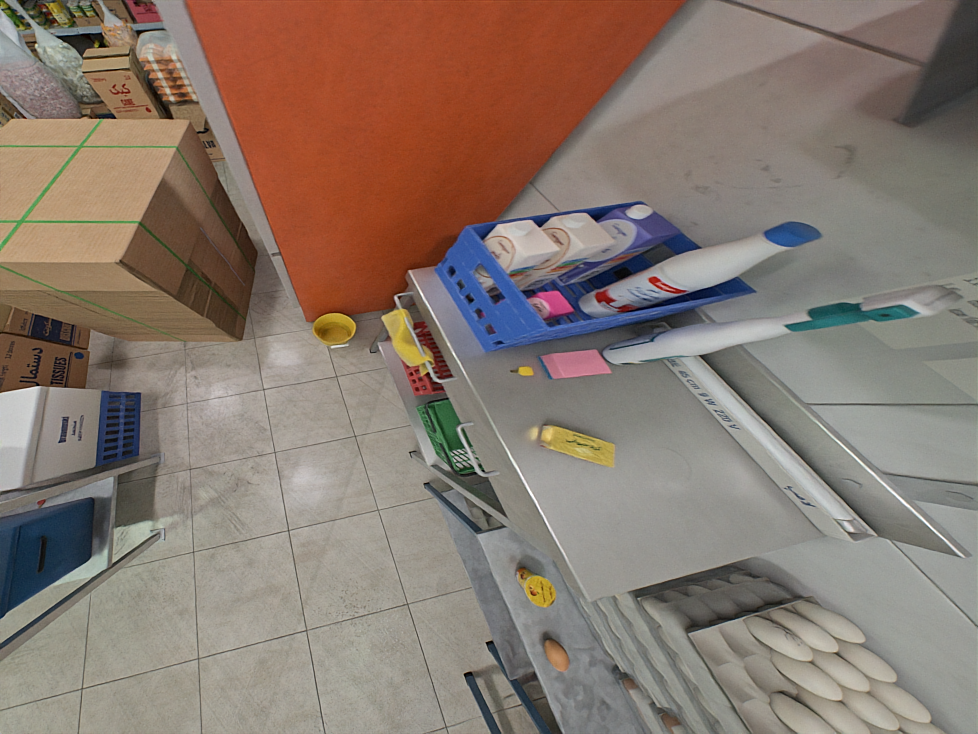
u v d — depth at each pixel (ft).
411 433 3.913
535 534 1.342
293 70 1.144
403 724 2.657
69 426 2.934
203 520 3.424
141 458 3.753
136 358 4.446
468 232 1.403
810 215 1.094
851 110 0.962
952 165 0.844
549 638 1.917
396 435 3.900
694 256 1.162
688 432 1.376
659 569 1.125
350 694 2.747
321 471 3.683
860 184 0.984
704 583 1.507
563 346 1.598
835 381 1.148
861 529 1.114
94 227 2.152
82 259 1.997
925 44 0.832
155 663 2.846
